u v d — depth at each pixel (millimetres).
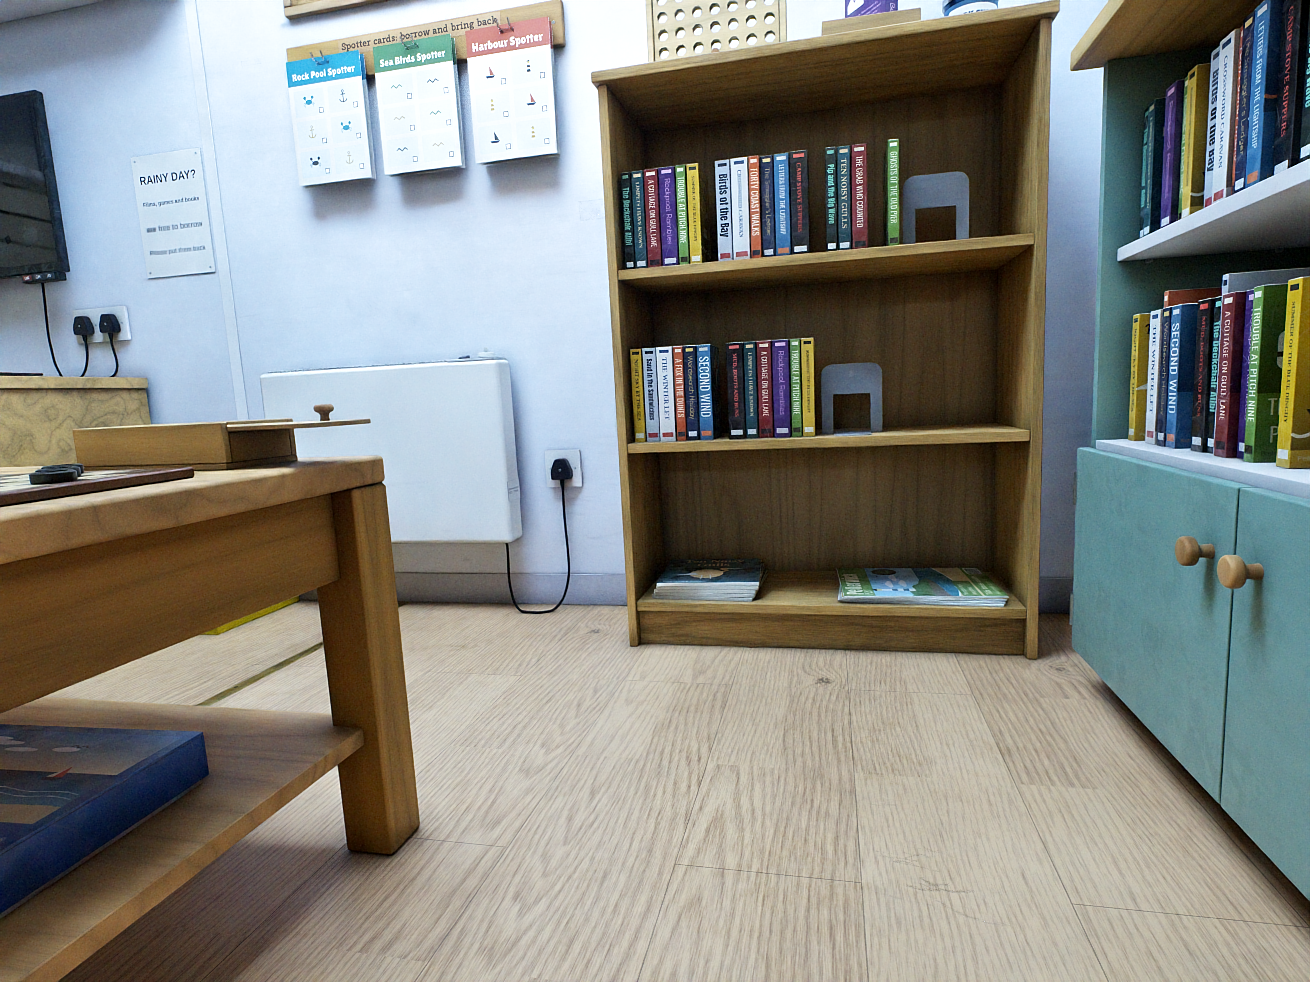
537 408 1690
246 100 1740
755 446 1320
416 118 1604
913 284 1462
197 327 1862
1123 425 1070
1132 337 1030
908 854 759
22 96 1789
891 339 1486
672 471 1628
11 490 476
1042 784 876
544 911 701
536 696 1210
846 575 1475
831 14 1435
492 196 1641
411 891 739
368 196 1707
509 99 1553
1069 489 1464
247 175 1769
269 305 1807
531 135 1553
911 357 1483
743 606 1368
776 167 1271
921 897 695
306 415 1709
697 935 660
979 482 1489
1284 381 693
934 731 1022
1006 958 617
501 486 1625
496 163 1596
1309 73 642
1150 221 971
